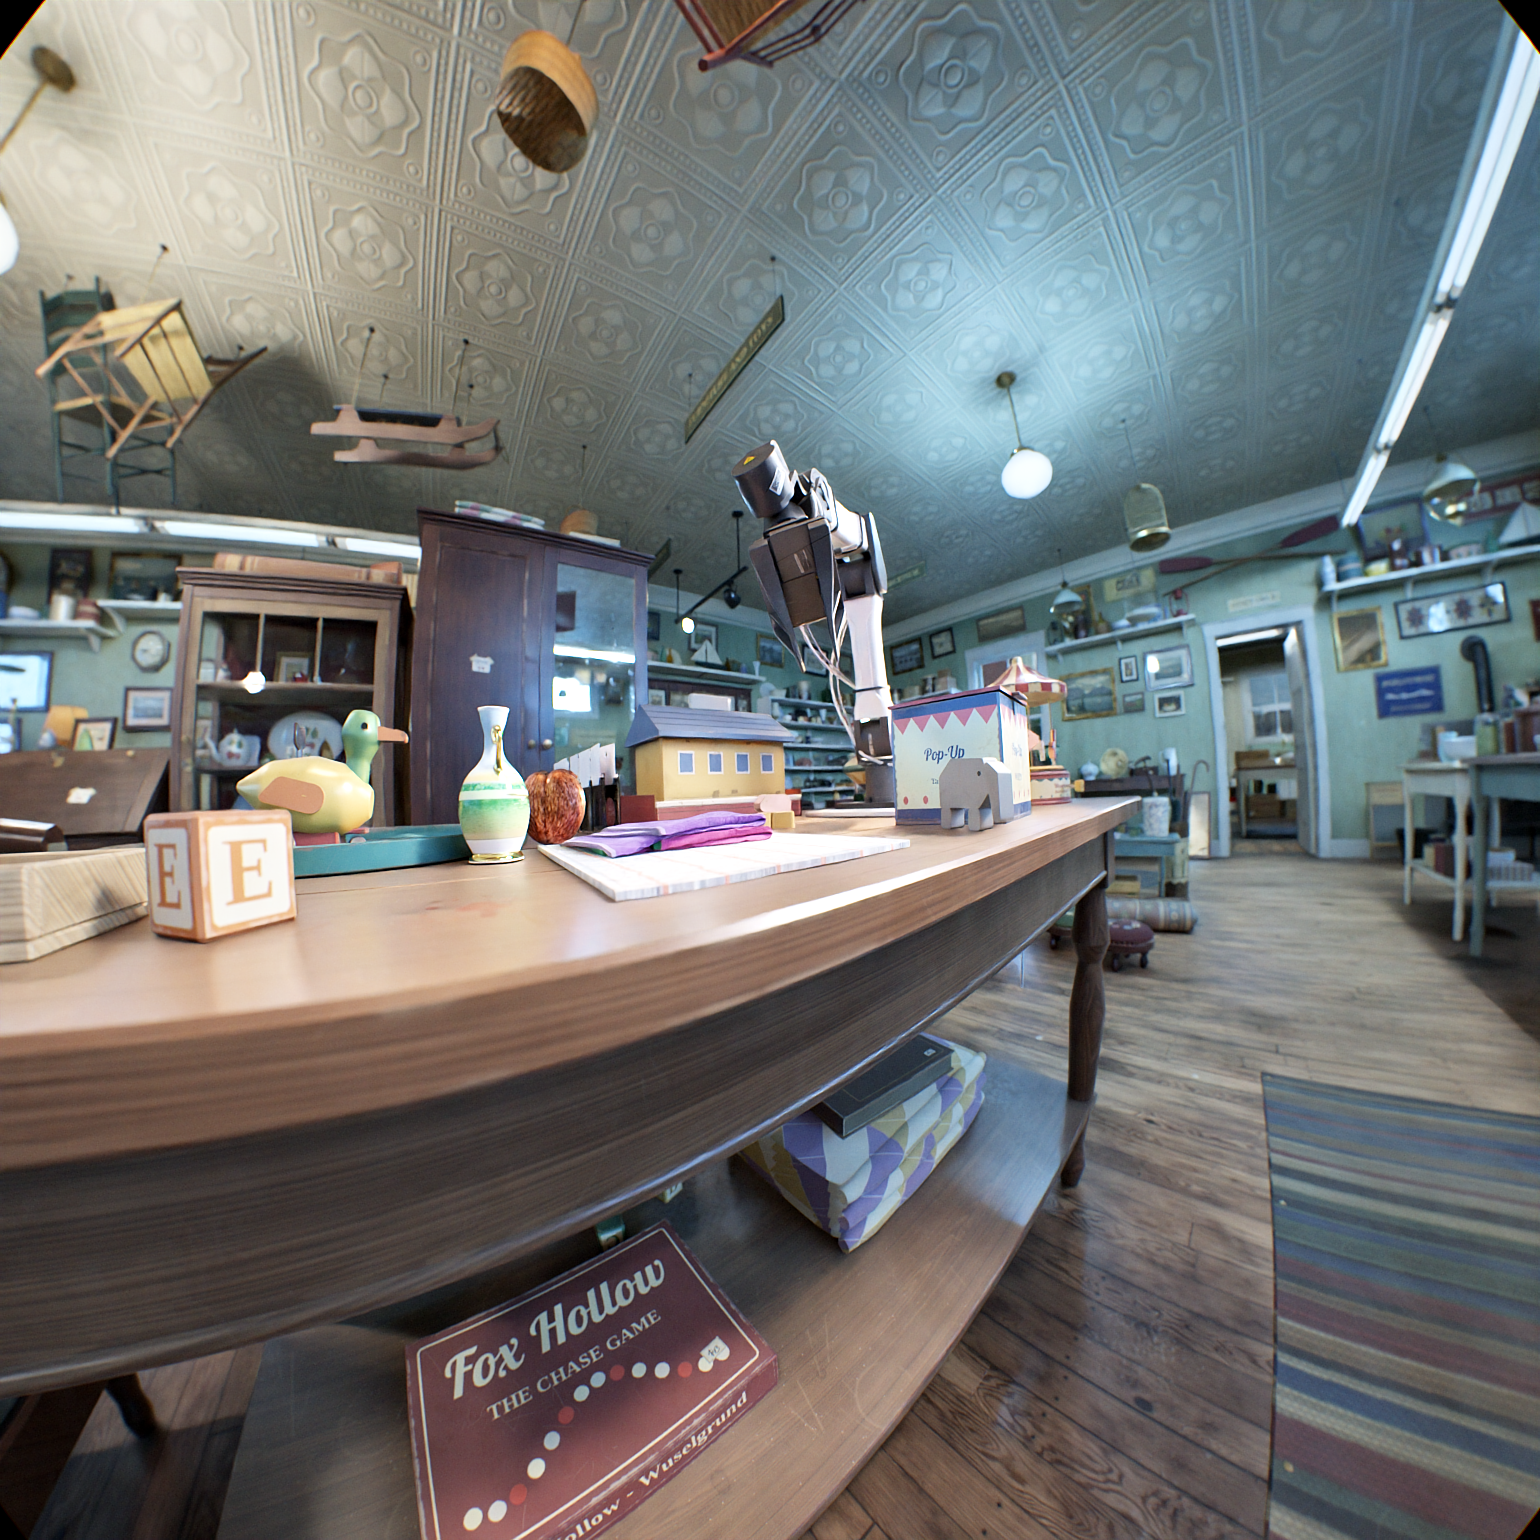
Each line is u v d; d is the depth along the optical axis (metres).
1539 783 0.600
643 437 2.779
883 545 4.425
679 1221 0.584
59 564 1.561
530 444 2.656
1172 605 3.825
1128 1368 0.388
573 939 0.135
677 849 0.342
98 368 0.831
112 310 0.836
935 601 5.855
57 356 0.593
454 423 1.787
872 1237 0.541
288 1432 0.202
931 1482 0.325
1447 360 1.129
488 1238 0.131
